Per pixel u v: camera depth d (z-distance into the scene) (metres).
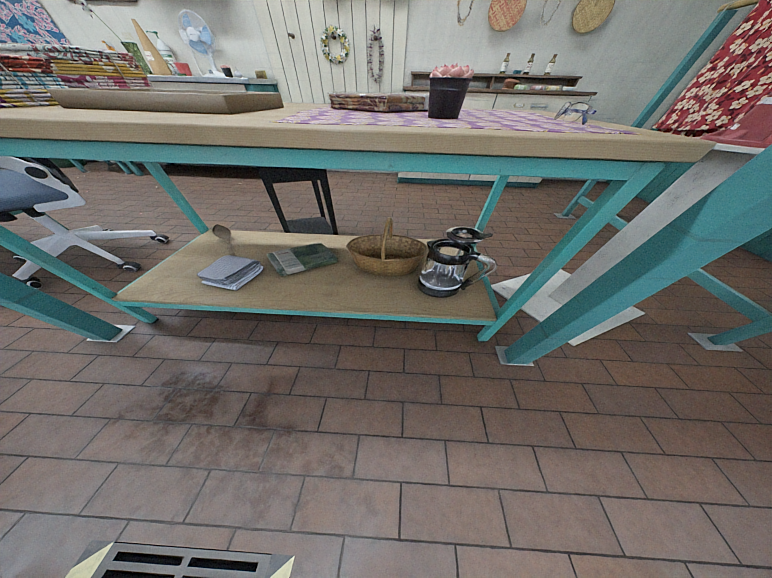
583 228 0.457
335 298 0.839
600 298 0.507
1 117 0.335
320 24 1.805
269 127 0.325
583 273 0.968
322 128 0.324
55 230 1.150
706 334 0.996
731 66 0.975
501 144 0.326
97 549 0.506
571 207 1.837
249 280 0.898
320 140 0.335
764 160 0.294
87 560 0.494
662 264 0.397
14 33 1.943
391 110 0.522
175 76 1.748
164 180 0.964
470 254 0.698
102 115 0.377
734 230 0.332
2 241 0.586
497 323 0.804
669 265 0.397
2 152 0.394
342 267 0.984
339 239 1.162
